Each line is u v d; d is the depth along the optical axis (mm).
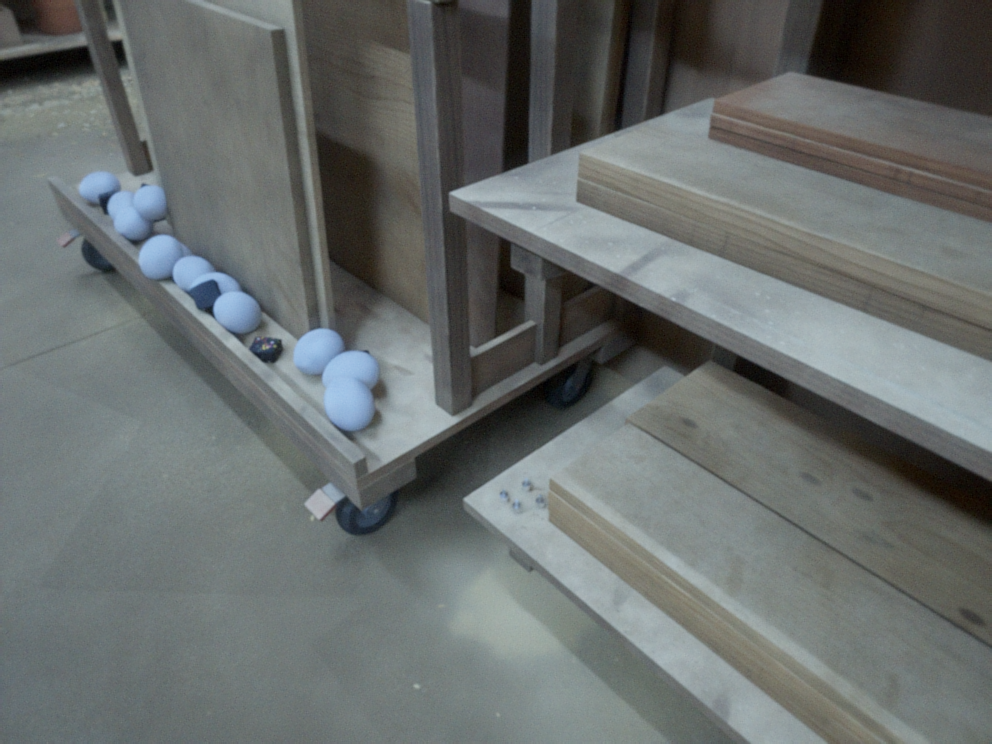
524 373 1067
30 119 2511
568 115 876
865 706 613
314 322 1086
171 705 860
